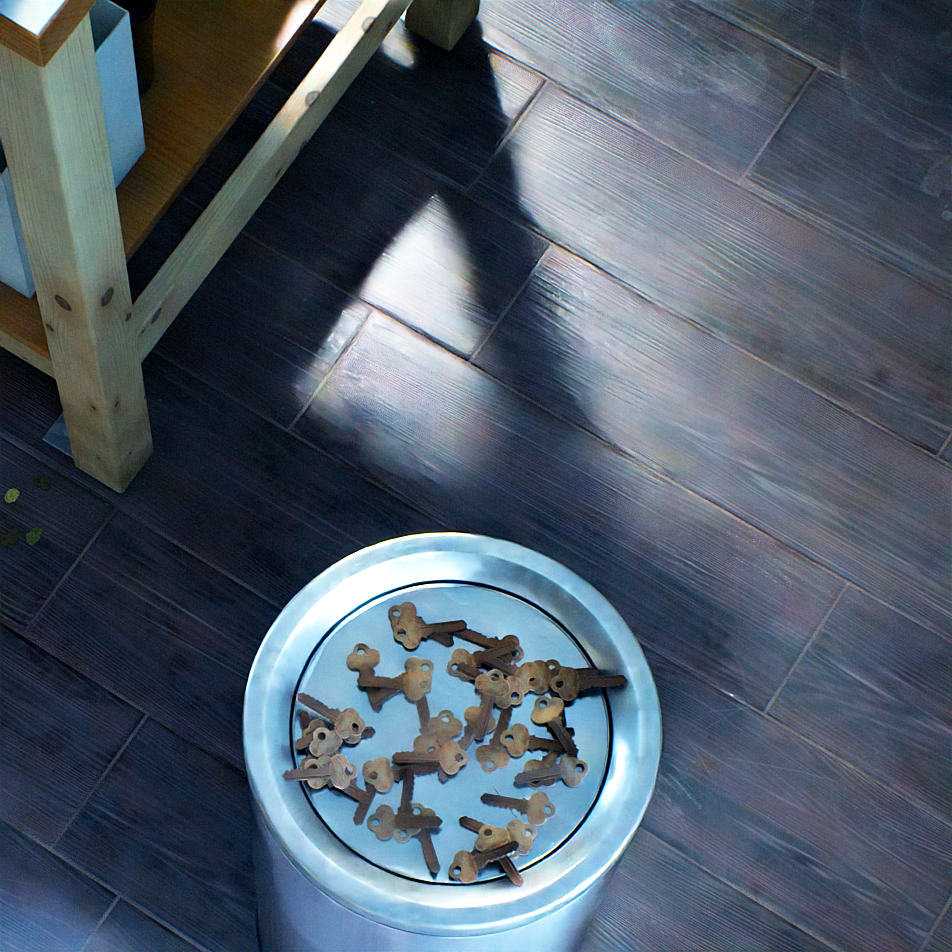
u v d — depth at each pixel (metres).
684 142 2.577
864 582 2.408
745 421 2.468
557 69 2.609
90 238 1.983
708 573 2.414
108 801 2.344
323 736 1.736
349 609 1.772
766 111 2.588
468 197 2.563
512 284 2.525
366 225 2.551
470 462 2.458
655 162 2.570
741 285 2.520
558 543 2.427
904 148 2.569
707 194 2.556
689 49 2.615
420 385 2.488
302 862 1.697
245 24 2.342
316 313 2.517
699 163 2.571
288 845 1.701
